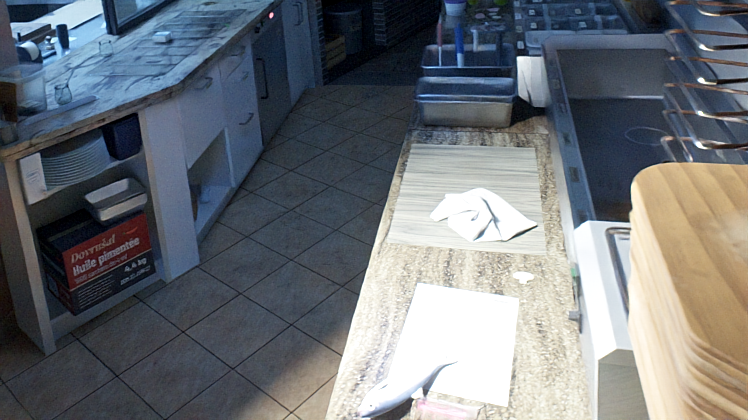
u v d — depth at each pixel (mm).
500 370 1298
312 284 2986
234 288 3016
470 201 1833
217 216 3583
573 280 1234
